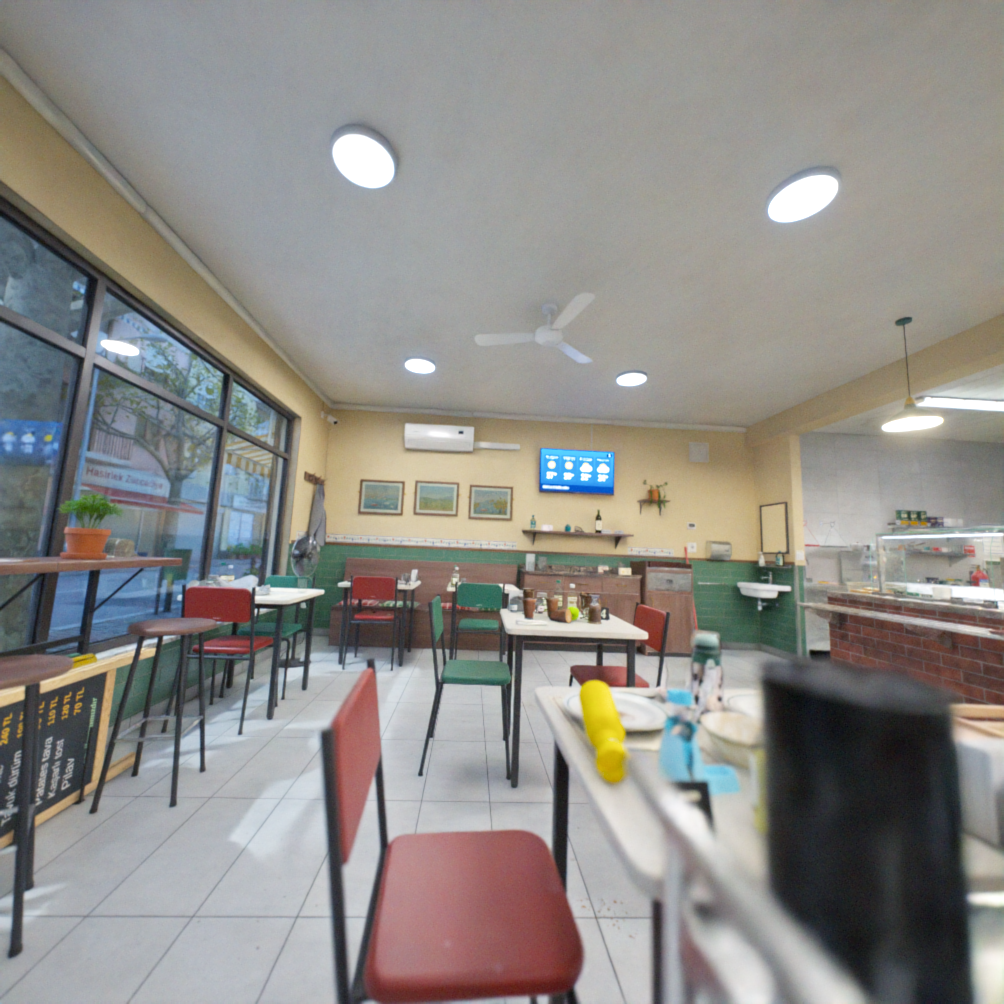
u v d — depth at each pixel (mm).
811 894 246
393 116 1779
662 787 284
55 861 1445
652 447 5632
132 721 2421
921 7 1361
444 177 2061
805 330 3272
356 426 5457
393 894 802
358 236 2480
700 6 1382
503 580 5247
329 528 5286
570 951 702
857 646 3225
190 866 1449
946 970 216
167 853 1503
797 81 1585
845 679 317
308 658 3243
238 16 1462
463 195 2161
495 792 1971
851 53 1491
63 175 1879
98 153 1987
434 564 5242
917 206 2109
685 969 311
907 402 2992
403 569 5208
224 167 2058
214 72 1641
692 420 5509
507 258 2612
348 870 1461
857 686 312
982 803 589
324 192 2180
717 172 1971
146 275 2369
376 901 841
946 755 230
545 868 885
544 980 663
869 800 232
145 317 2511
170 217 2396
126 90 1721
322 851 1546
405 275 2818
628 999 1076
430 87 1661
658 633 2258
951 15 1377
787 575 4985
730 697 1089
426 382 4628
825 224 2245
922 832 224
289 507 4456
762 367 3924
